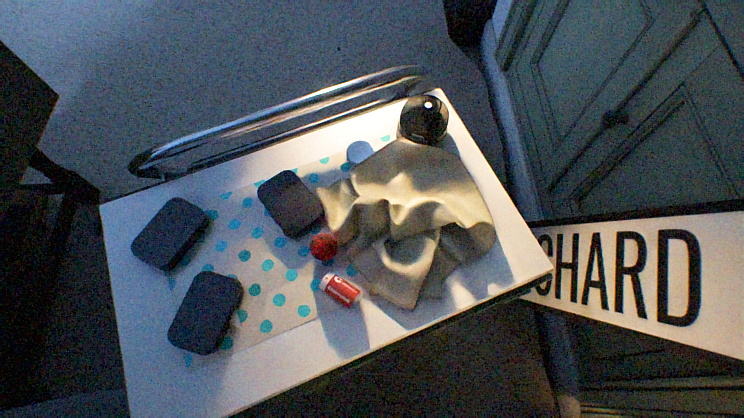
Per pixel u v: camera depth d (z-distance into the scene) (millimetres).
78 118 1415
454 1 1450
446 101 651
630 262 622
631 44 745
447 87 1465
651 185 720
